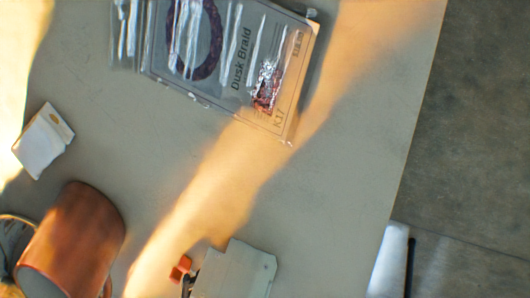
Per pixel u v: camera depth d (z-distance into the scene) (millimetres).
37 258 454
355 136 385
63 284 450
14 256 586
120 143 467
